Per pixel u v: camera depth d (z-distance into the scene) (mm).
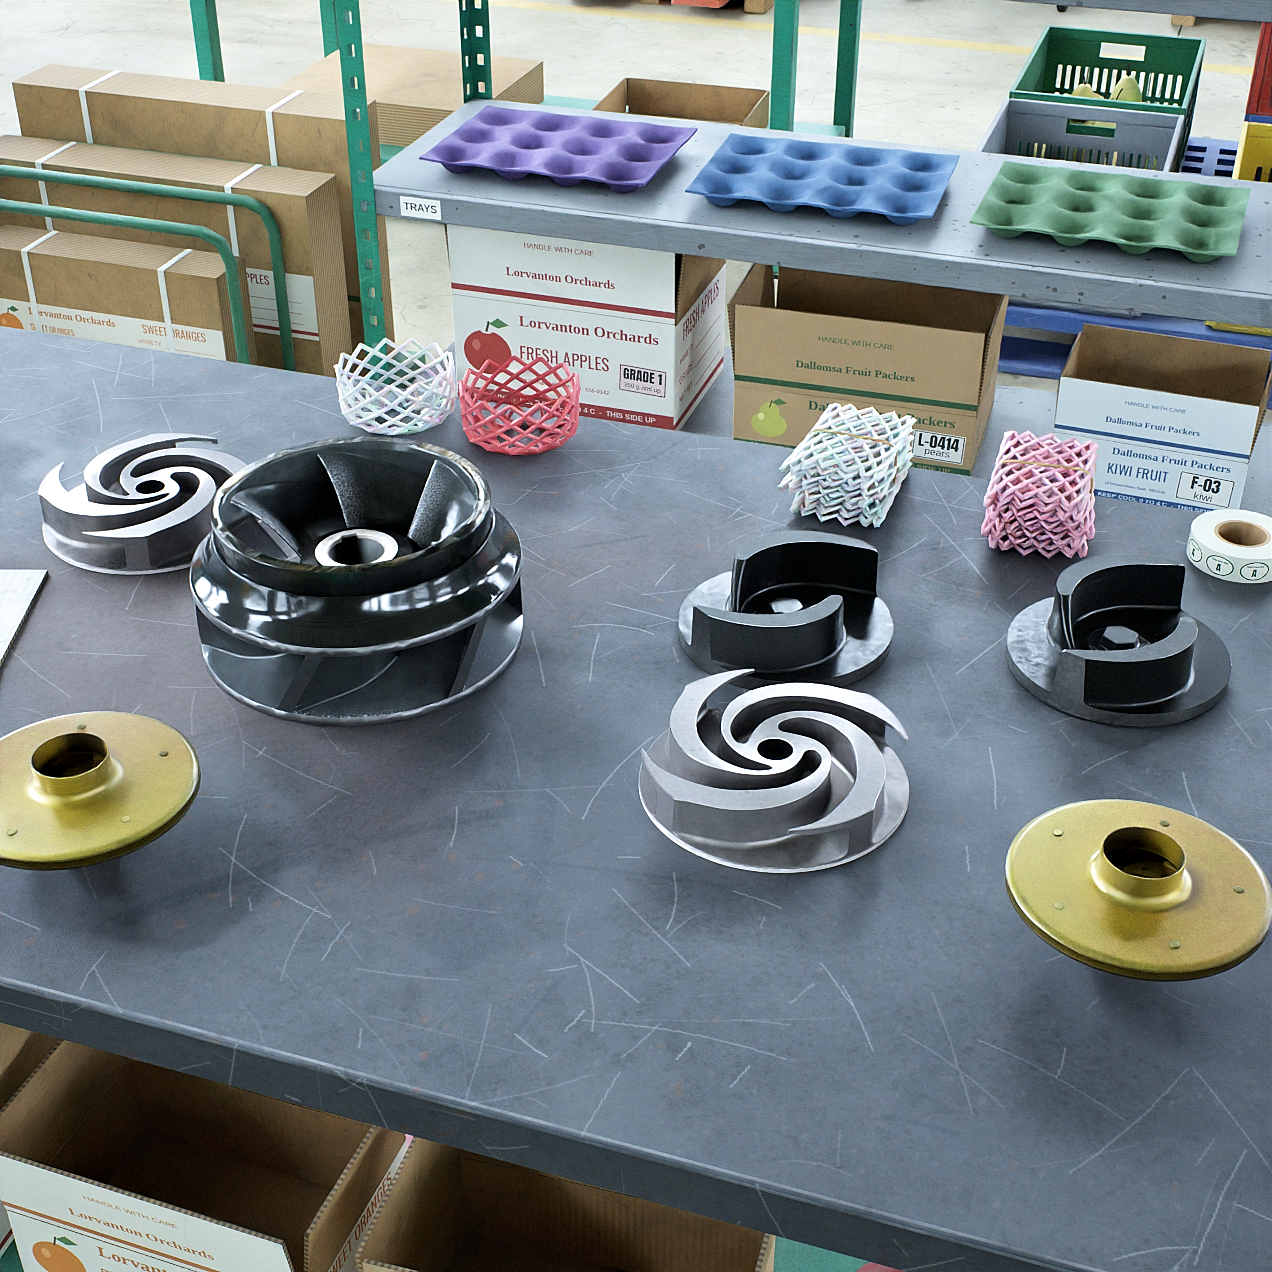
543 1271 1710
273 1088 1043
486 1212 1722
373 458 1406
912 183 2925
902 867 1159
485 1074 1014
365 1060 1023
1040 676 1314
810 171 2964
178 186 3301
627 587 1437
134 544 1439
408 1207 1581
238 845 1177
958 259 2709
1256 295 2597
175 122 3412
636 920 1118
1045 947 1098
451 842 1180
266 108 3349
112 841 1101
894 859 1165
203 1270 1578
